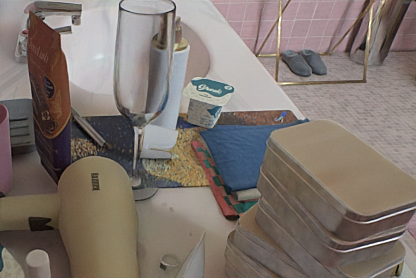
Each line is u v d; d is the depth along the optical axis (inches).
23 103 25.31
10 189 20.49
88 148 22.86
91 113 25.77
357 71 99.98
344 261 11.50
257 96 27.35
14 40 34.28
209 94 23.22
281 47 106.30
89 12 39.90
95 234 14.55
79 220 15.10
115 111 25.94
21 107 25.37
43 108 17.71
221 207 19.43
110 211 15.12
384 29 96.18
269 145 12.73
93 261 13.80
